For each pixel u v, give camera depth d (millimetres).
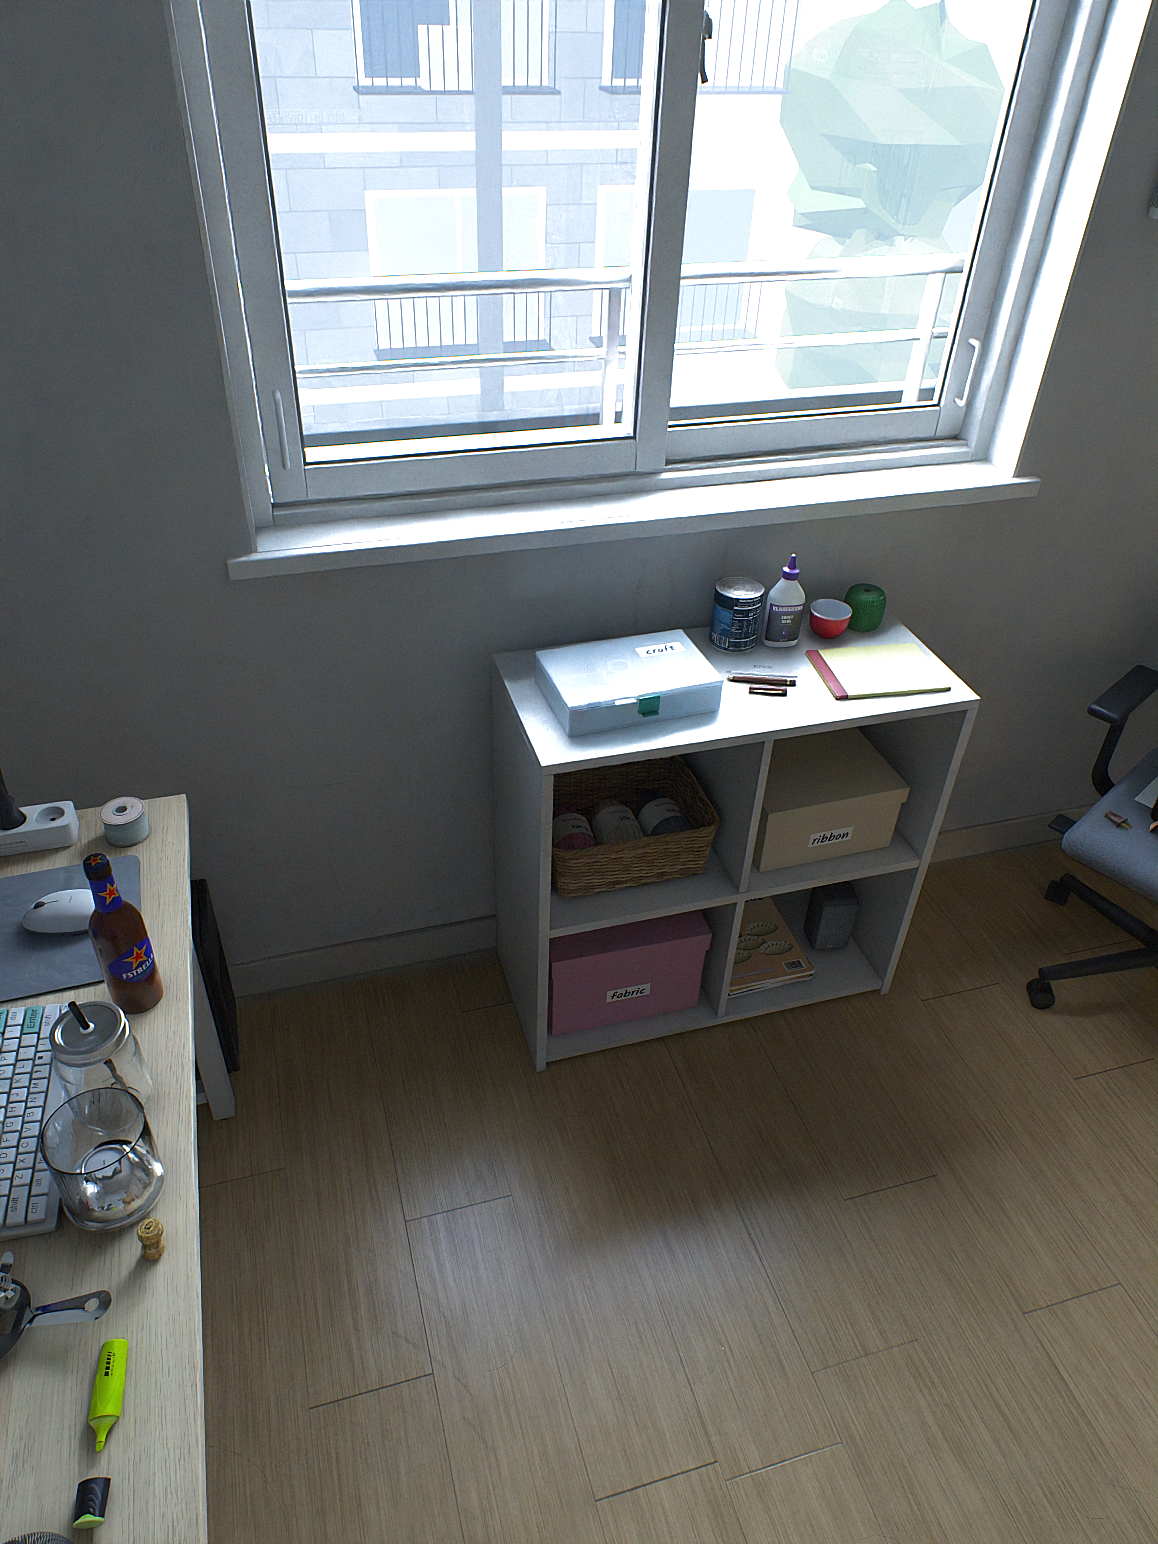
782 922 2382
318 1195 1911
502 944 2295
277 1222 1869
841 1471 1588
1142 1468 1603
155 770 1890
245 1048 2157
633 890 1986
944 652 2255
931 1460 1603
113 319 1455
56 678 1737
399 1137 2008
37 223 1366
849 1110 2081
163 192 1385
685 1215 1901
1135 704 2070
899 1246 1866
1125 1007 2305
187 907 1449
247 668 1822
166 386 1523
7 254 1377
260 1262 1813
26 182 1338
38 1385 971
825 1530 1529
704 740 1733
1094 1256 1862
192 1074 1242
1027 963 2397
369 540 1748
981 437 2069
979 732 2433
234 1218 1873
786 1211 1912
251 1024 2205
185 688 1812
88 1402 961
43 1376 978
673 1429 1627
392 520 1810
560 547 1852
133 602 1697
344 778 2014
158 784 1908
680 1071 2142
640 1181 1950
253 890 2113
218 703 1846
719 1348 1722
